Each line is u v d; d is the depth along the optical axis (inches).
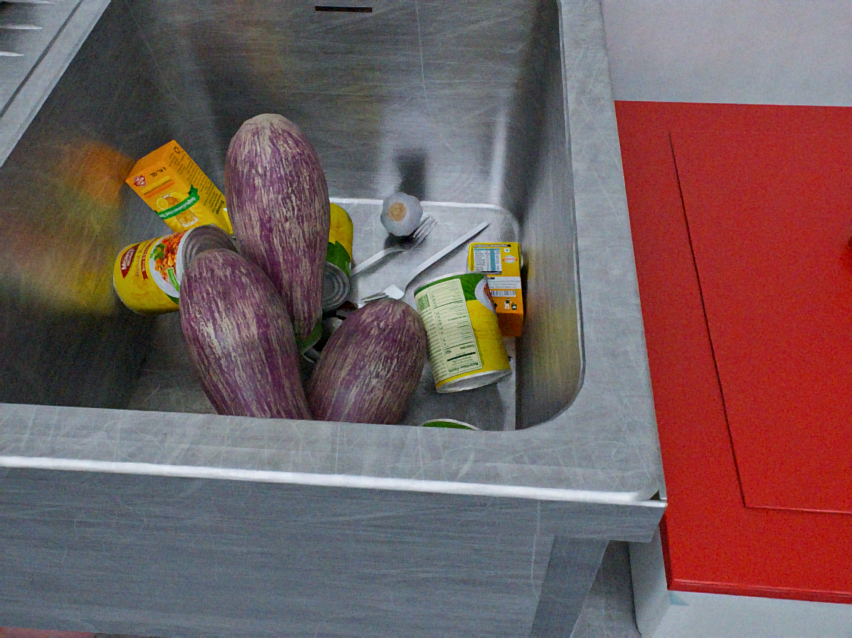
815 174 32.33
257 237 28.09
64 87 26.17
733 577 21.62
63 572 21.76
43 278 25.18
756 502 22.92
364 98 34.01
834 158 32.97
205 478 16.27
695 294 28.34
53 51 26.70
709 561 21.92
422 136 35.23
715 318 27.44
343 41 32.11
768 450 24.03
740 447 24.11
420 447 16.53
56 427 16.99
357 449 16.52
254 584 21.41
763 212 30.91
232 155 27.40
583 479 15.93
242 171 27.16
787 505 22.85
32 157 24.47
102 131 28.68
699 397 25.46
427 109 34.17
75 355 27.17
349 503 16.66
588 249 20.27
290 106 34.61
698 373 26.07
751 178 32.24
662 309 27.90
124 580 21.90
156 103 33.04
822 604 24.28
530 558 18.70
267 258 28.58
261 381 25.00
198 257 26.70
